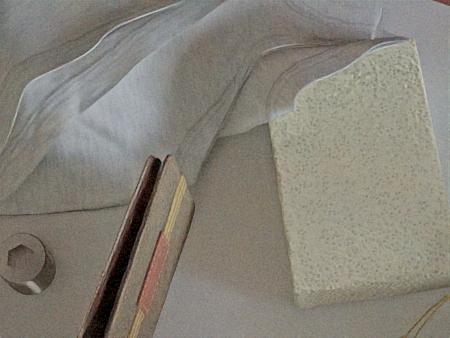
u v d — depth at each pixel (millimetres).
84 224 668
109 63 663
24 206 673
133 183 672
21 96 654
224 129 663
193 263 655
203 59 690
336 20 695
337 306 640
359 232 616
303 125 640
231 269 652
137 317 592
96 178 675
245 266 652
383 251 611
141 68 670
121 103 665
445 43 690
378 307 637
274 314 641
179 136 675
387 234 614
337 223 619
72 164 677
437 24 695
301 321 638
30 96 656
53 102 655
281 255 652
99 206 669
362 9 699
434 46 690
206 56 691
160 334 642
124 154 675
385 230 615
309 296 615
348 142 634
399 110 639
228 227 661
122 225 571
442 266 606
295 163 633
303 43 655
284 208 624
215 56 692
